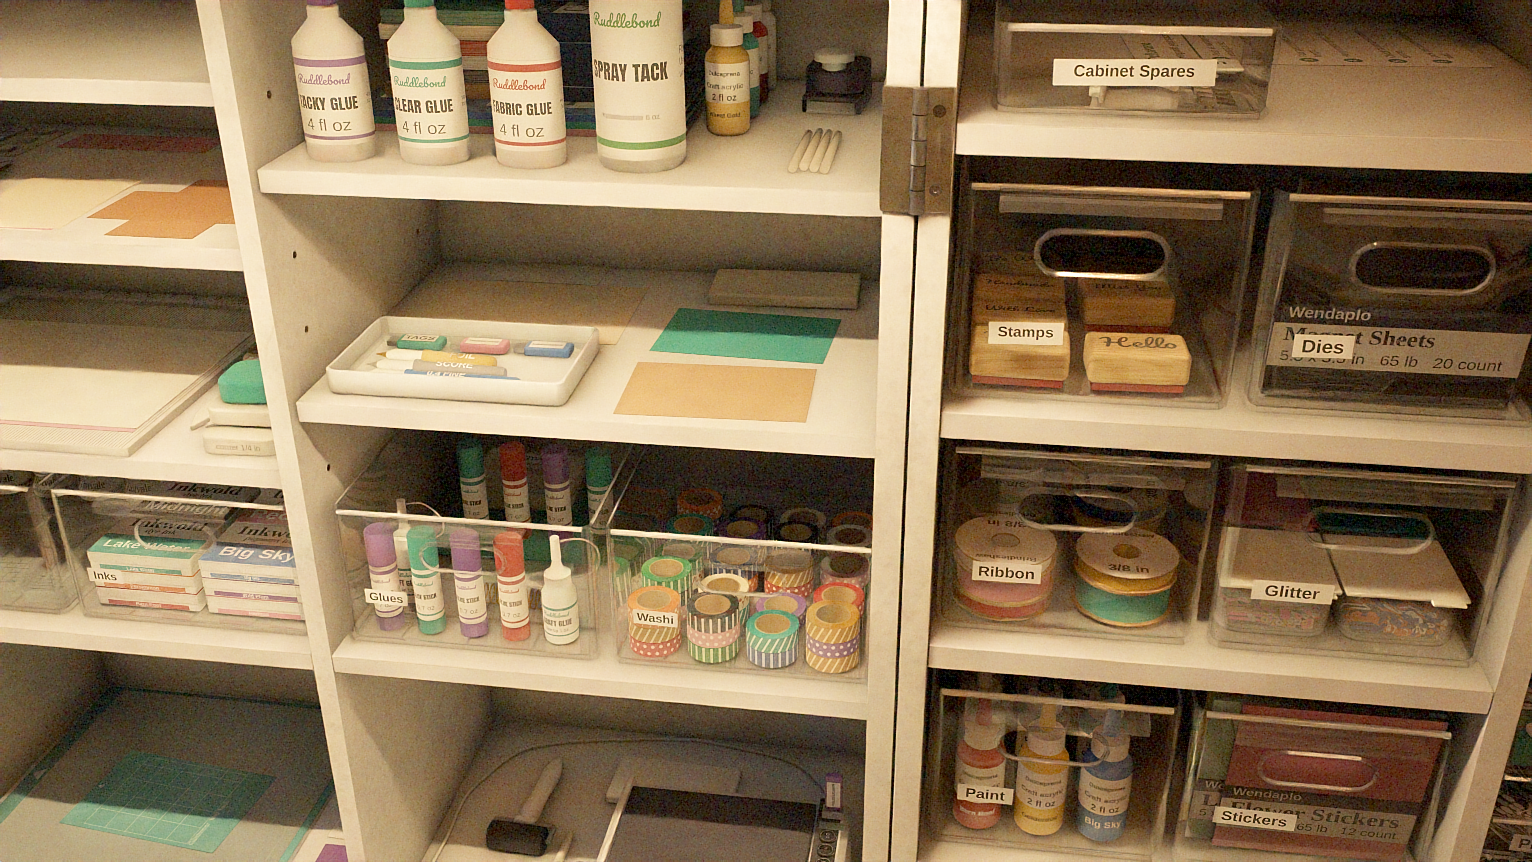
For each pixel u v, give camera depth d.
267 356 1.132
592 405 1.145
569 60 1.165
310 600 1.232
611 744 1.674
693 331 1.280
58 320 1.466
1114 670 0.916
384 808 1.398
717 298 1.334
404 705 1.434
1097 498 1.007
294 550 1.211
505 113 1.049
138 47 1.162
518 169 1.065
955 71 0.764
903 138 0.783
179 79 1.057
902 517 0.894
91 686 1.757
